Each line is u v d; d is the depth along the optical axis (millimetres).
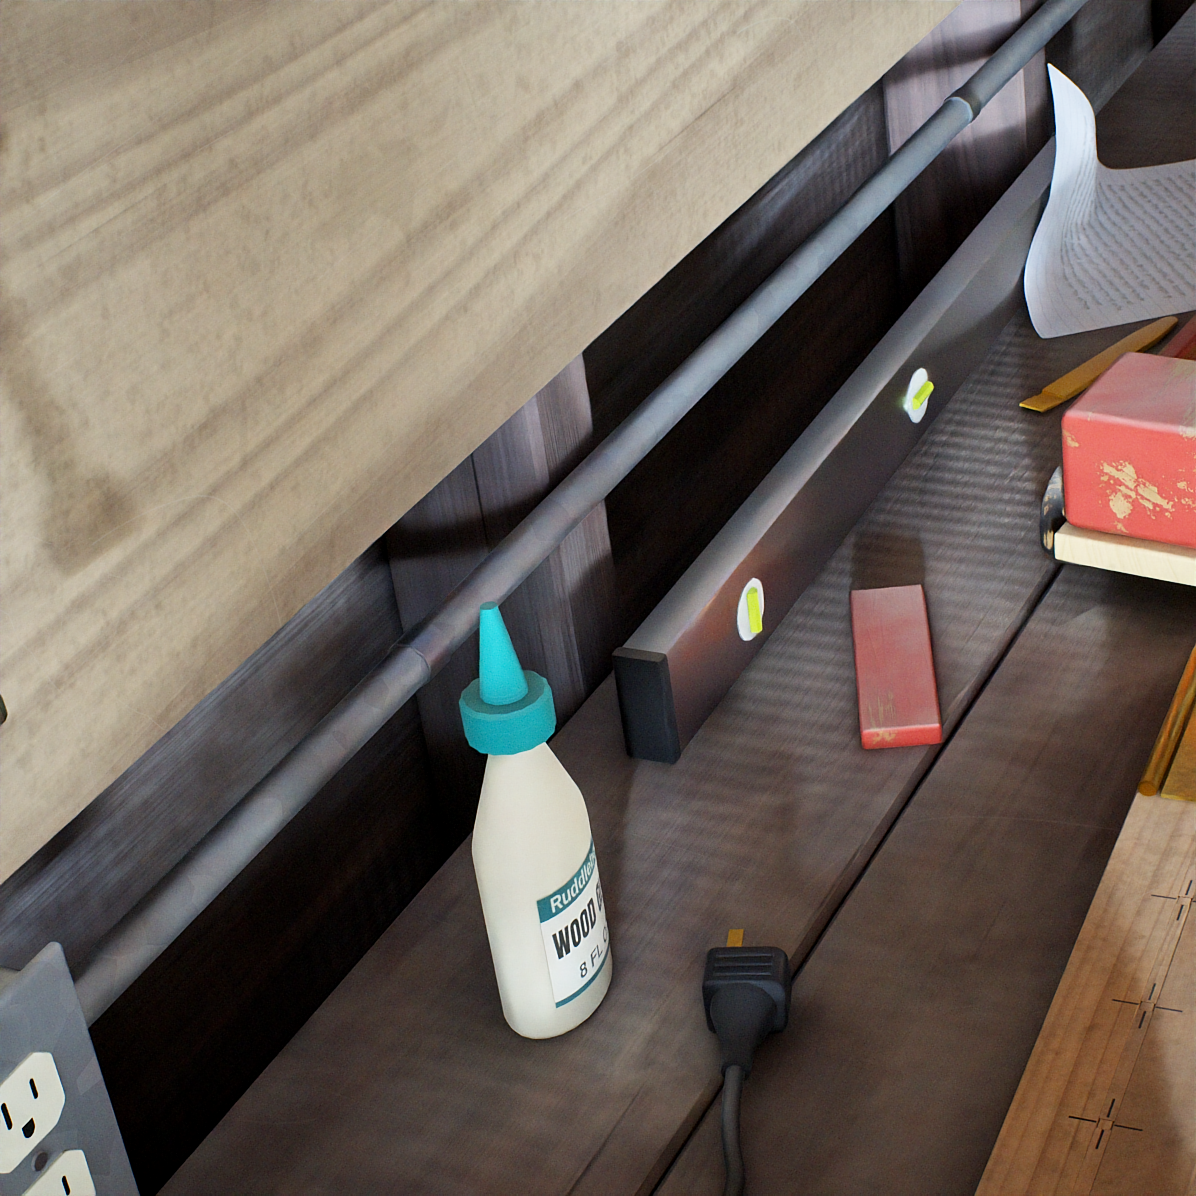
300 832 1088
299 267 835
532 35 951
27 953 935
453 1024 905
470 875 984
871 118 1561
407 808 1166
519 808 848
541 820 853
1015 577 1126
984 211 1568
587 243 1012
